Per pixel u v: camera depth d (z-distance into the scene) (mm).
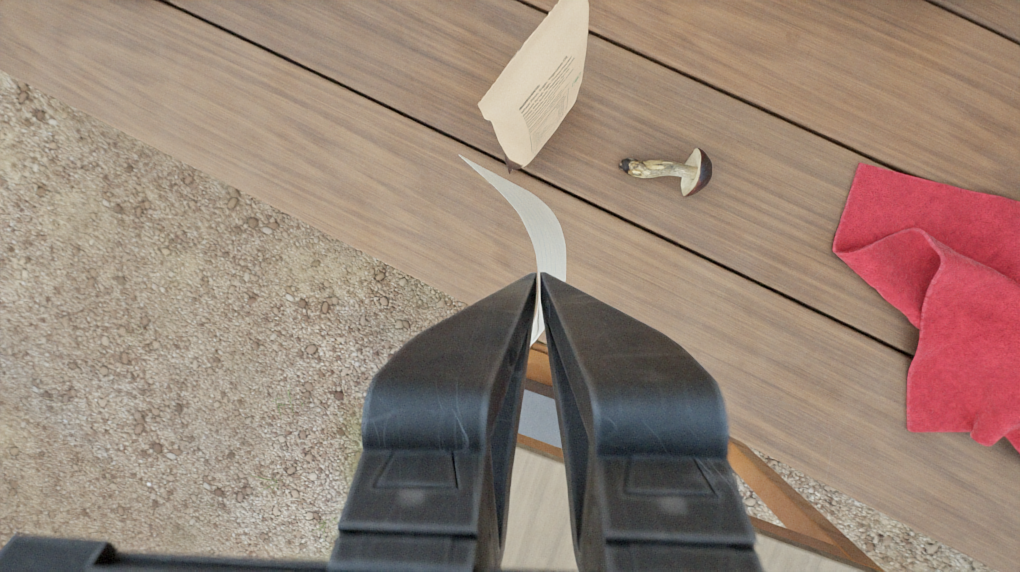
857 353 375
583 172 391
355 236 416
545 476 460
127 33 429
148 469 1395
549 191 395
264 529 1365
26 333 1415
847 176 369
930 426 370
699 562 60
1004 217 349
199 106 425
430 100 402
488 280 405
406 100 404
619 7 380
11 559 66
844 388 378
